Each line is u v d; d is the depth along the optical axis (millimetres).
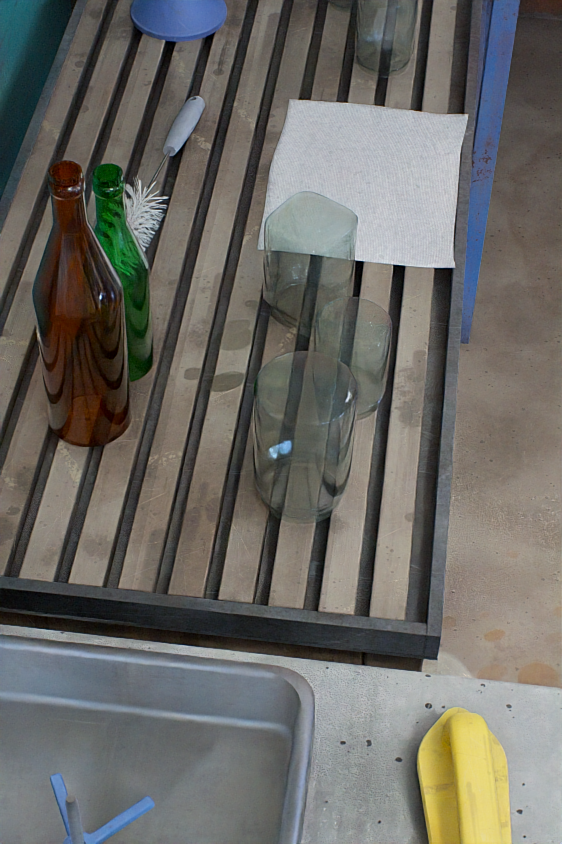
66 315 1523
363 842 1086
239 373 1475
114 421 1430
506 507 2383
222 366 1480
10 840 1069
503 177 2923
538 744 1141
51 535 1340
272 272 1610
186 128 1693
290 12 1933
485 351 2610
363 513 1363
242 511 1361
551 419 2508
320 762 1128
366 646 1294
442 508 1363
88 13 1877
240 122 1737
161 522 1352
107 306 1533
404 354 1496
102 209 1632
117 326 1514
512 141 2997
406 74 1805
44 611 1314
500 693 1170
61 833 1073
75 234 1644
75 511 1373
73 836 993
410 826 1095
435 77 1802
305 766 1043
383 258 1587
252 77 1795
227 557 1327
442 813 1063
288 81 1791
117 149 1700
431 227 1621
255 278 1564
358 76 1800
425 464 1437
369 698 1165
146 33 1846
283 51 1831
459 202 1644
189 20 1834
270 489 1379
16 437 1415
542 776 1124
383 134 1726
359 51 1834
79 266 1572
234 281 1561
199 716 1135
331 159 1694
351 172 1680
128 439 1416
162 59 1833
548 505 2387
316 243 1601
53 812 1084
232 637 1344
